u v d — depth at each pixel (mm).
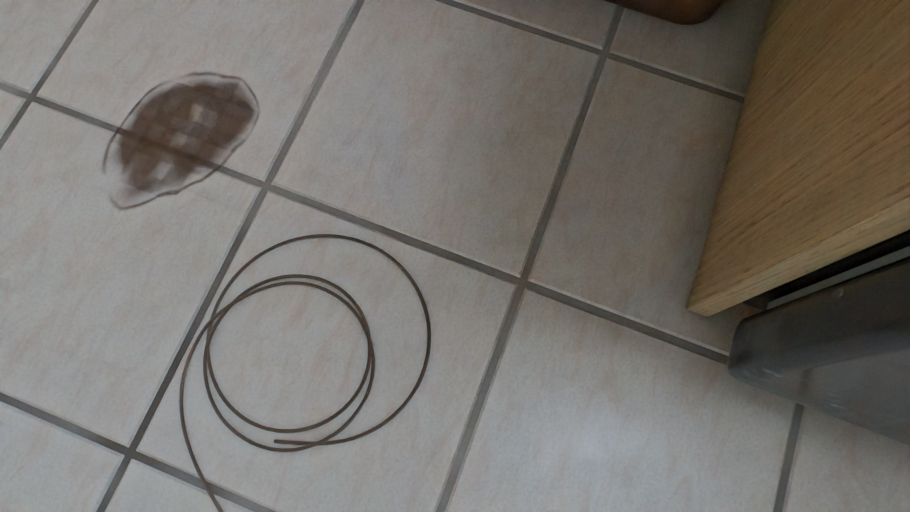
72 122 598
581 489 505
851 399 417
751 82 607
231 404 522
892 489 507
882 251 359
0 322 541
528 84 615
